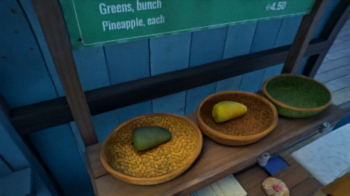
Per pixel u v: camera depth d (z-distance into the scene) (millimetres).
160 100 829
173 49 715
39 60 542
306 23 703
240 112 612
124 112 779
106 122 768
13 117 553
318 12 668
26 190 454
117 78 681
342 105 2541
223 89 975
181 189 451
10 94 558
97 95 639
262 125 617
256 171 897
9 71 526
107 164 437
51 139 701
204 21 513
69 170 823
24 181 469
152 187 465
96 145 548
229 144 542
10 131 442
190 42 738
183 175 491
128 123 539
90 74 631
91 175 500
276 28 896
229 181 847
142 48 660
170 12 459
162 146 548
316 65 1166
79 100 460
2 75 524
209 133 536
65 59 396
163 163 508
